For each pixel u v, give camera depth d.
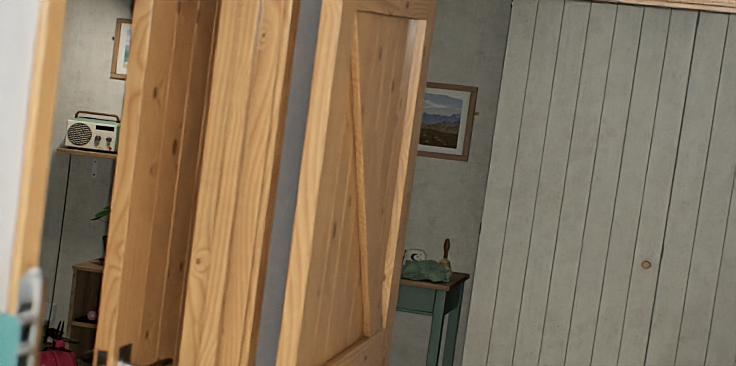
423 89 4.056
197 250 3.283
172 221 3.500
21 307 2.136
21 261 2.241
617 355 5.923
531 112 5.938
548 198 5.945
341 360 3.616
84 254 7.108
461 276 6.555
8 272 2.240
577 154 5.905
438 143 6.645
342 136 3.387
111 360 3.312
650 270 5.868
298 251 3.187
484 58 6.576
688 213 5.817
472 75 6.594
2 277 2.224
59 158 7.105
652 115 5.824
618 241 5.890
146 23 3.234
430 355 6.337
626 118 5.849
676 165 5.815
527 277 5.988
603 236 5.903
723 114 5.758
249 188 3.259
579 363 5.962
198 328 3.295
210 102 3.276
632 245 5.878
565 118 5.907
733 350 5.812
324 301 3.458
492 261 6.018
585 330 5.947
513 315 6.013
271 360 3.511
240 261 3.276
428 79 6.643
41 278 2.136
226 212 3.248
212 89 3.272
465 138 6.603
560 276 5.956
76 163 7.085
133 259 3.335
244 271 3.276
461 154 6.623
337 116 3.229
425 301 6.327
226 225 3.251
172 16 3.328
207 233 3.274
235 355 3.295
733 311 5.801
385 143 3.815
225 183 3.244
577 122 5.896
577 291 5.944
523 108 5.945
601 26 5.847
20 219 2.231
